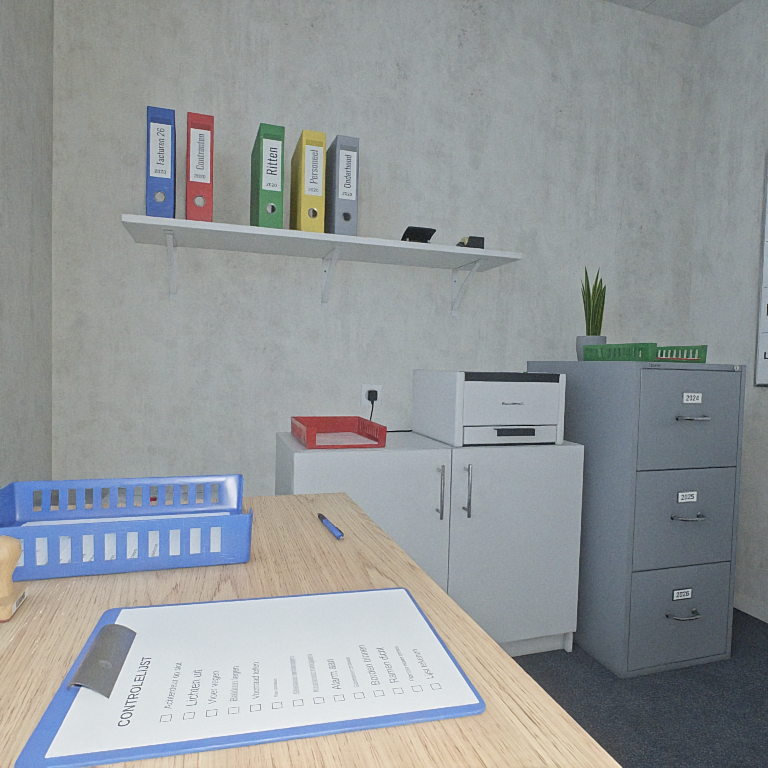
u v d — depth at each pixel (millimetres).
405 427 2140
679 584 1794
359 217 2045
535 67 2239
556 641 1914
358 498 1622
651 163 2438
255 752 356
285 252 1913
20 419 1475
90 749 348
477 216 2191
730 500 1845
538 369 2205
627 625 1736
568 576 1863
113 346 1812
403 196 2093
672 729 1500
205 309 1895
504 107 2205
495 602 1781
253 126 1914
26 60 1477
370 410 2093
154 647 475
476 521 1745
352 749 362
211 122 1603
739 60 2308
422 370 2002
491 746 368
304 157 1688
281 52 1931
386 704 404
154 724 374
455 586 1734
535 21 2230
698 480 1797
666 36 2432
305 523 870
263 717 385
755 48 2239
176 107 1836
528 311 2282
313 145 1695
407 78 2076
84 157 1760
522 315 2274
